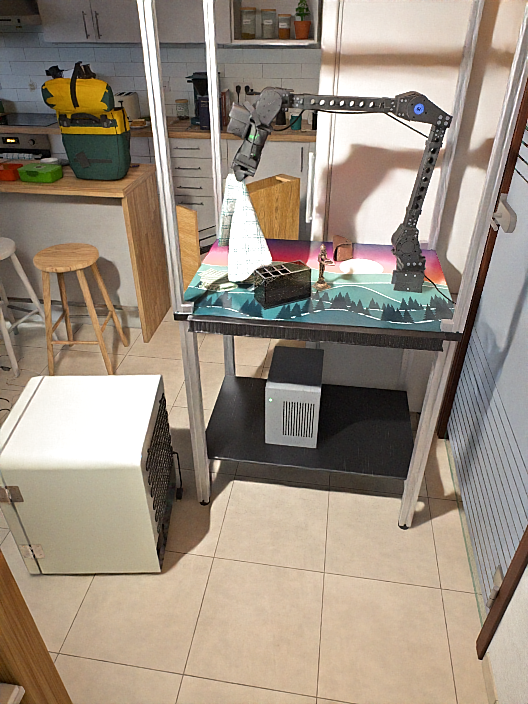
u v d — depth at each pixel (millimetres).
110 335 3140
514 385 1535
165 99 4194
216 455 1976
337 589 1768
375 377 2403
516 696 1307
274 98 1343
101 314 3190
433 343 1459
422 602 1728
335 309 1576
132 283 3031
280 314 1552
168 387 2709
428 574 1813
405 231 1573
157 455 1709
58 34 3757
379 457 1963
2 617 817
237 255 1599
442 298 1632
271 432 1992
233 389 2316
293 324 1509
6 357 2949
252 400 2250
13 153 3967
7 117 4221
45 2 3655
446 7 1596
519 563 1322
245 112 1373
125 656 1589
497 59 1650
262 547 1907
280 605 1722
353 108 1389
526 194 1567
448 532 1957
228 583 1788
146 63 1195
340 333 1487
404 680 1529
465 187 1879
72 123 2509
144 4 1136
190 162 3872
